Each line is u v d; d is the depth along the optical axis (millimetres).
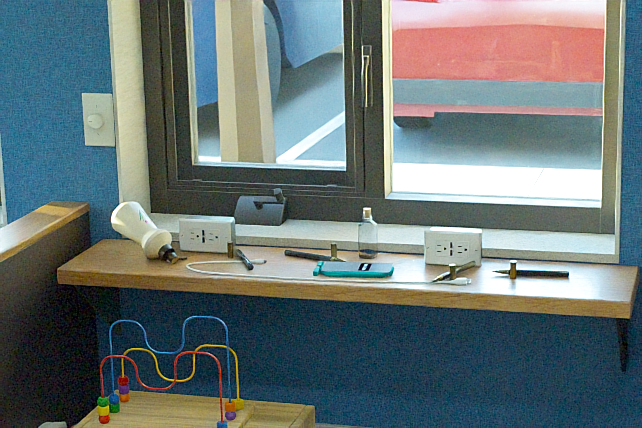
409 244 2988
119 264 2965
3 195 3212
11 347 2842
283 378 3139
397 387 3073
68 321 3087
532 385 2991
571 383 2968
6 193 3210
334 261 2933
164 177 3263
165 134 3246
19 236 2886
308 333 3098
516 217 3068
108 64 3069
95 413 2827
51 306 3005
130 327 3209
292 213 3202
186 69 3196
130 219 2991
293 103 3149
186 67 3194
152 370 3221
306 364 3117
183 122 3229
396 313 3033
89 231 3169
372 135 3109
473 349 3007
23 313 2885
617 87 2946
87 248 3163
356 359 3083
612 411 2959
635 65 2778
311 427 2821
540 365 2976
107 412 2725
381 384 3081
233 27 3144
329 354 3096
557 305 2685
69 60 3091
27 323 2904
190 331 3172
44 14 3080
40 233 2933
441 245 2889
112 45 3055
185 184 3260
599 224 3025
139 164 3216
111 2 3033
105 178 3136
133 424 2726
